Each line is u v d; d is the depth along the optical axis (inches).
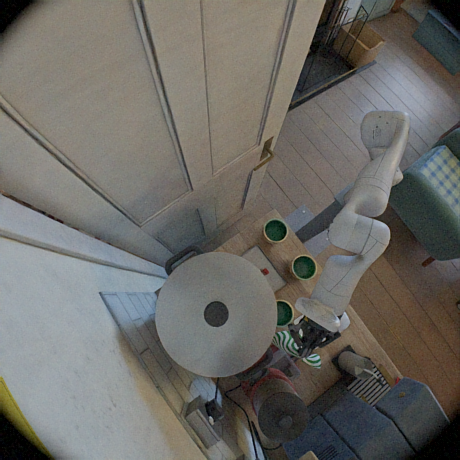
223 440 23.95
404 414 23.29
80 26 11.57
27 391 8.87
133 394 16.28
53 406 9.62
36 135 14.69
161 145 24.93
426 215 63.84
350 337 39.15
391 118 21.73
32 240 15.73
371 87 97.41
